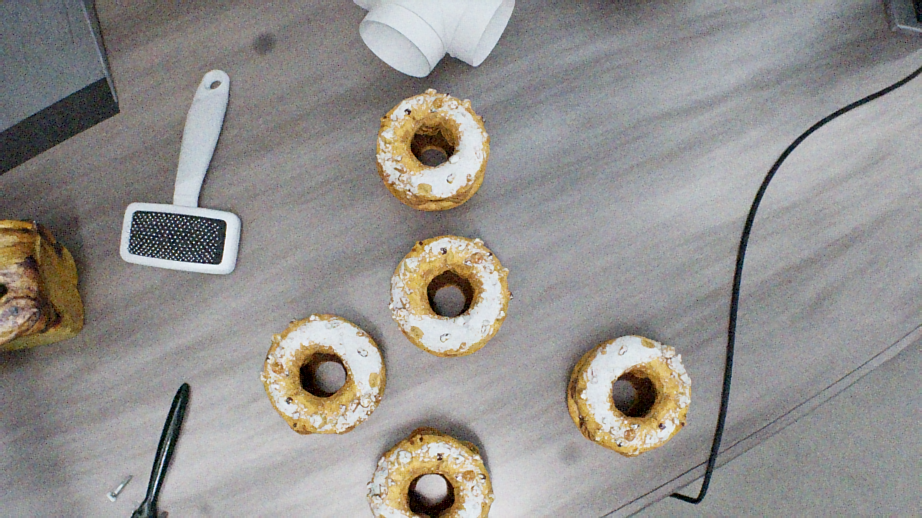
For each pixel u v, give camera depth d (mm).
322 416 522
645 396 579
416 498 559
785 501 1407
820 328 610
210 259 598
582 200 630
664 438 525
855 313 613
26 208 618
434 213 625
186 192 603
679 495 632
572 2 676
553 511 572
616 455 583
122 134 636
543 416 589
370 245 617
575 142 642
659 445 530
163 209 598
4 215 616
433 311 557
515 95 651
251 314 602
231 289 606
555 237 622
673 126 649
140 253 598
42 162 629
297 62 655
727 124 651
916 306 616
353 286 609
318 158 634
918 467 1423
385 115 585
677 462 582
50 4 665
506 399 591
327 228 620
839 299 616
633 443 526
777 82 664
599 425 530
